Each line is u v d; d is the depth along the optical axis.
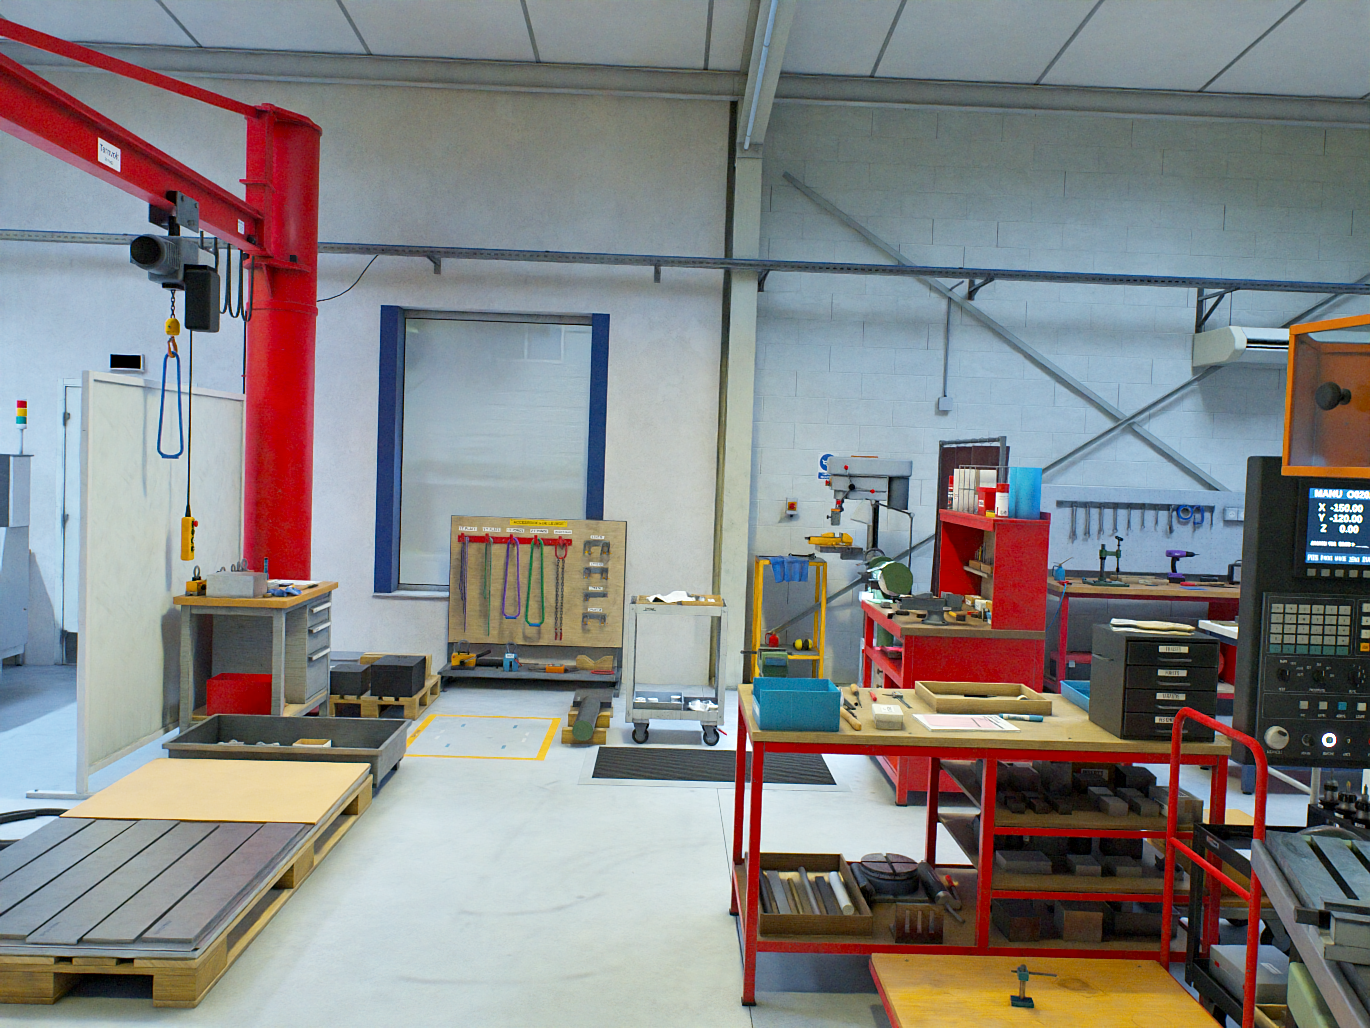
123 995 3.464
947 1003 3.132
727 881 4.585
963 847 3.889
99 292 8.360
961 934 3.675
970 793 3.833
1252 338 8.152
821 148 8.688
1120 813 3.634
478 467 8.703
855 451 8.798
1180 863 4.044
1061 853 3.830
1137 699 3.554
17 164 8.306
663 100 8.397
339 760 5.473
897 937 3.588
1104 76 8.110
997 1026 3.012
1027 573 5.654
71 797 5.325
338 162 8.360
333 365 8.424
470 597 8.433
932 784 4.240
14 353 8.365
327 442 8.447
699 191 8.432
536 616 8.451
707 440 8.514
